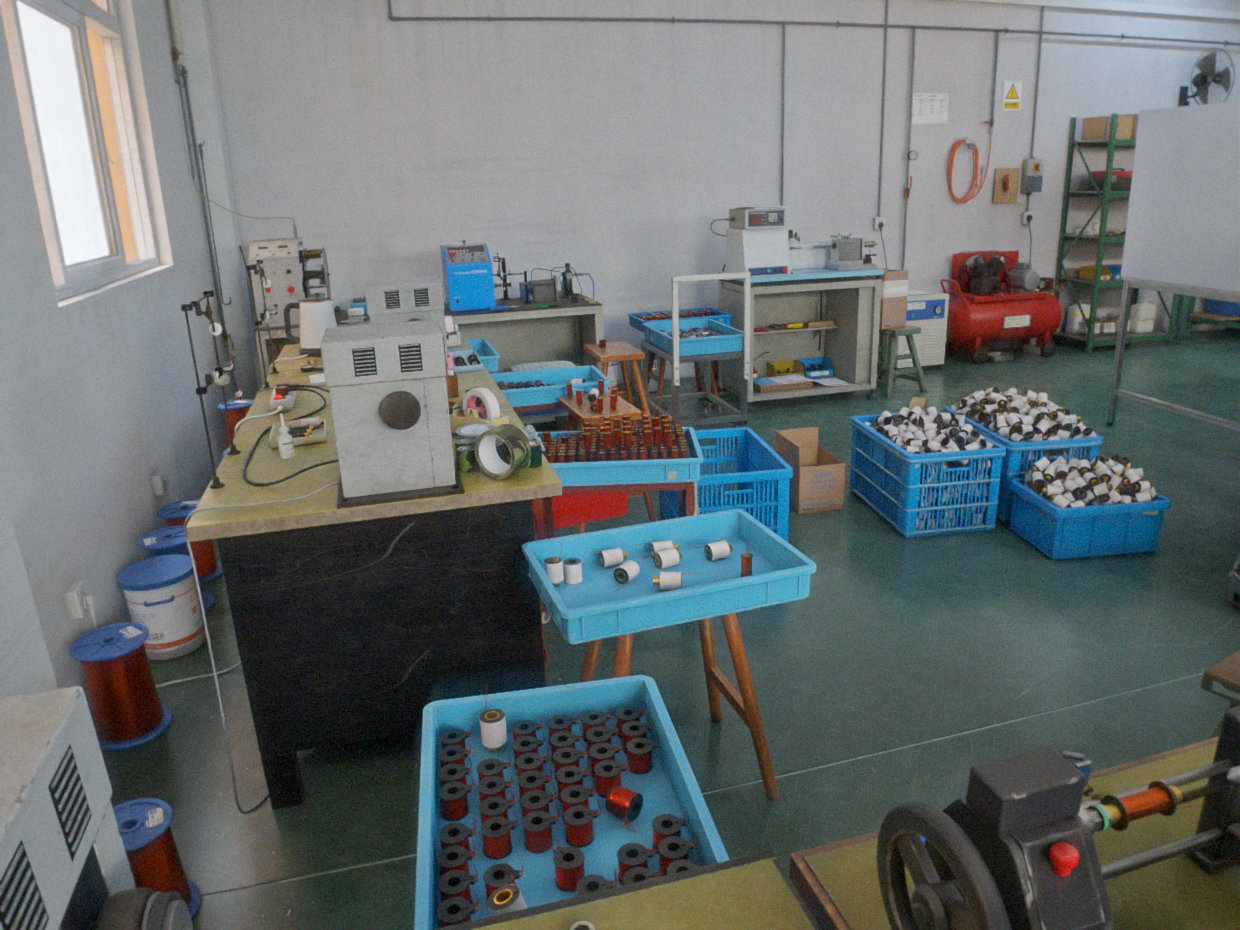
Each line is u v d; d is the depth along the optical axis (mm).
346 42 5126
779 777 2079
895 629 2739
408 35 5207
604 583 1926
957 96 6284
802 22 5775
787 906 787
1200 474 3993
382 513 1781
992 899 563
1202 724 2186
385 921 1695
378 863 1848
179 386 3995
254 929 1678
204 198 4913
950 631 2711
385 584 1932
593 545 2032
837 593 2993
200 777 2140
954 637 2675
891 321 5542
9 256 2241
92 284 3083
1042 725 2224
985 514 3514
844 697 2391
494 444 1947
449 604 1988
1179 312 7094
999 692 2378
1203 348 6804
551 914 789
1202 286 4085
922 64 6140
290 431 2246
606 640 2744
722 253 6151
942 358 6301
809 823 1923
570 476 2692
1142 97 6710
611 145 5727
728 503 3818
